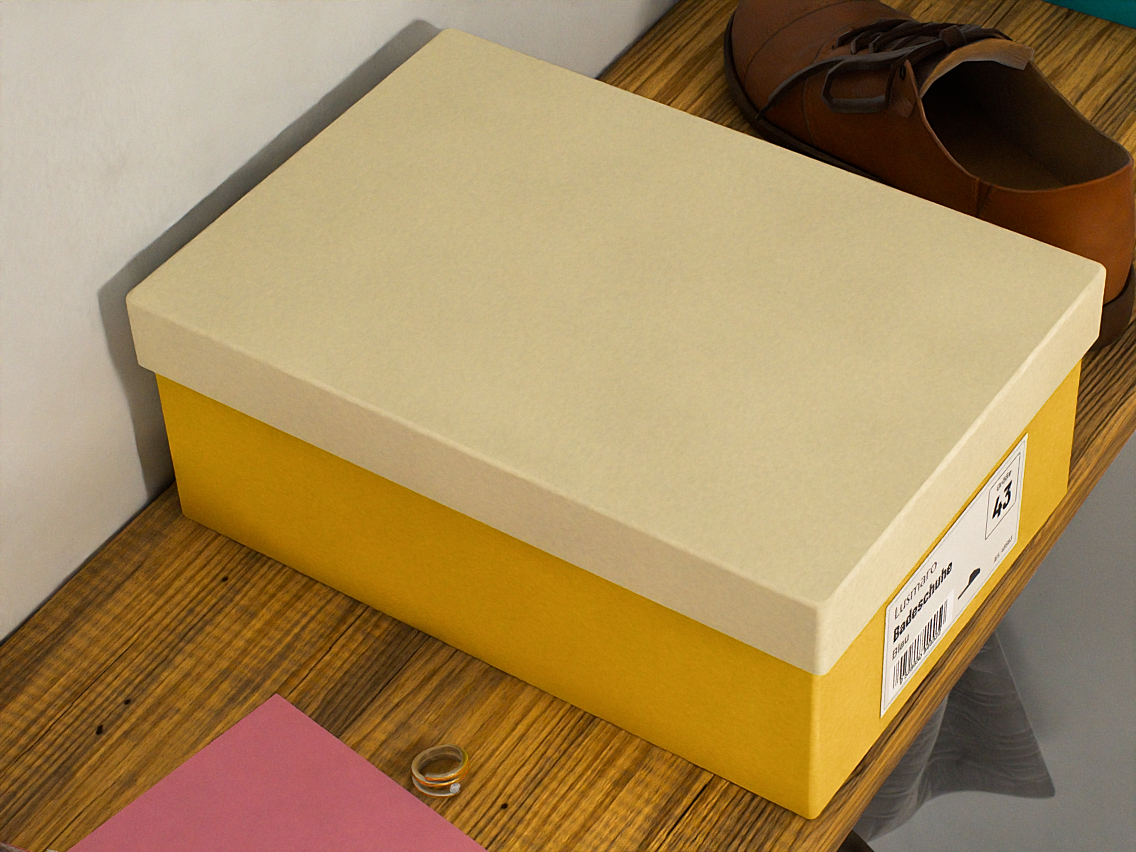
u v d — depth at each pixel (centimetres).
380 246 107.5
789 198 108.7
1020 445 105.1
